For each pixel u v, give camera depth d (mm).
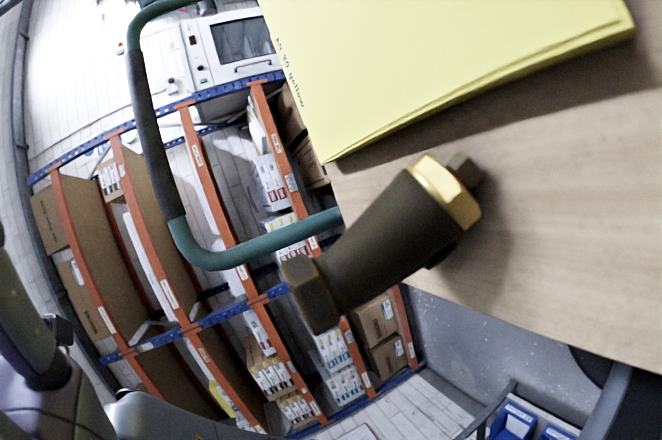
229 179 1829
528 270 81
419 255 88
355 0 88
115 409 125
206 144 1754
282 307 2006
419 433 1217
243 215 1878
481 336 1098
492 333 1014
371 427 1413
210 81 1209
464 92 69
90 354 1314
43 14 957
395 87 96
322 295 96
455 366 1401
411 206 83
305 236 292
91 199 1271
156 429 134
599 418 180
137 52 221
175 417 160
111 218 1463
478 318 1092
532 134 63
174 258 1505
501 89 66
